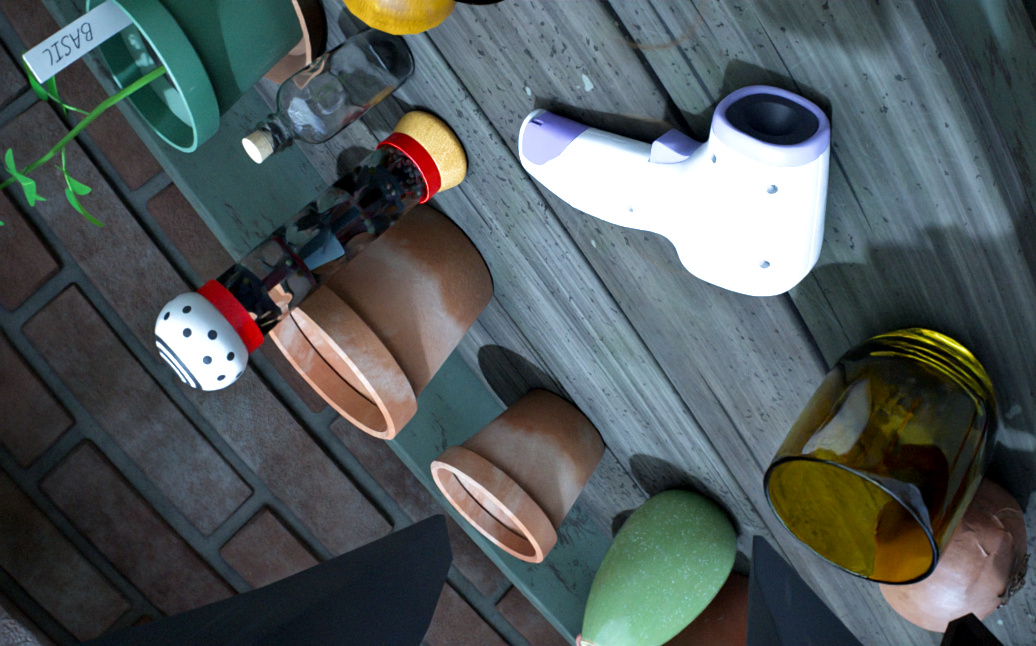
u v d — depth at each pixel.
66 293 0.578
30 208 0.567
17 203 0.561
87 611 0.567
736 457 0.486
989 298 0.277
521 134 0.374
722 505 0.544
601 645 0.502
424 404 0.665
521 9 0.345
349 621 0.106
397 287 0.488
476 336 0.627
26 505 0.548
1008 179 0.252
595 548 0.750
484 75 0.396
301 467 0.673
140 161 0.612
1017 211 0.255
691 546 0.516
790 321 0.368
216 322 0.374
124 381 0.600
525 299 0.532
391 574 0.116
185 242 0.632
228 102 0.443
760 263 0.291
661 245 0.396
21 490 0.549
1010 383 0.296
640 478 0.605
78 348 0.581
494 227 0.494
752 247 0.287
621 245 0.419
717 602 0.582
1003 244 0.258
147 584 0.597
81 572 0.568
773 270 0.290
